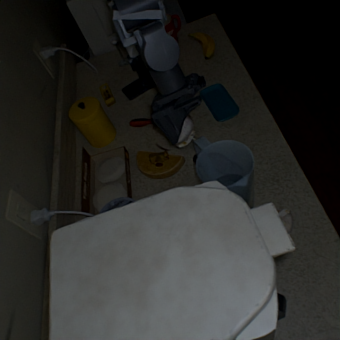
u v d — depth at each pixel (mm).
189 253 346
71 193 833
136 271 351
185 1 3067
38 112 868
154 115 586
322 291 570
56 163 817
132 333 315
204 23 1159
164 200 393
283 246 325
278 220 342
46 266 651
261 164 755
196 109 918
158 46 479
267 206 355
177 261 344
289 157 745
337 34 2237
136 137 919
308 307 562
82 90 1126
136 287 340
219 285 318
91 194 813
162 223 376
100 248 379
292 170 724
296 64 2178
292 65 2183
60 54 1133
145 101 999
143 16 506
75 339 326
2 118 692
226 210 363
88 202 780
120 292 342
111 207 618
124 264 359
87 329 329
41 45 1035
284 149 761
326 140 1776
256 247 330
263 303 300
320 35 2279
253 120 838
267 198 701
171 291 328
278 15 2545
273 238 333
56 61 1126
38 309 614
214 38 1090
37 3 1117
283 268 610
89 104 863
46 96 952
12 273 574
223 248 339
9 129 706
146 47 476
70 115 859
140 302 330
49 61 1041
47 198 775
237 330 293
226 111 874
